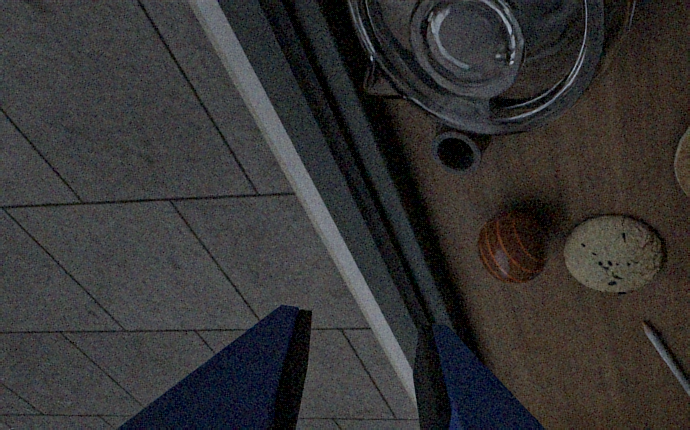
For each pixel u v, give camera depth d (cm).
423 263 61.8
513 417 8.7
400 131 53.7
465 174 51.3
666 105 49.7
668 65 47.2
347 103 49.4
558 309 68.7
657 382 76.9
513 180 56.4
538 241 56.1
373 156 52.9
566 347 73.5
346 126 51.0
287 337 9.5
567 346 73.3
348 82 48.0
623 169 54.5
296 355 9.2
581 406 82.3
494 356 76.1
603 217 58.1
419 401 10.5
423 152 55.1
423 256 61.2
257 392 7.8
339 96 49.0
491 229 55.8
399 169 55.7
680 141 50.4
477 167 50.6
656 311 67.5
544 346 73.7
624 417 83.3
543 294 67.1
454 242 62.7
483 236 56.3
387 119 53.1
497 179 56.5
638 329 69.9
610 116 50.8
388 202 56.5
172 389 7.4
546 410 83.8
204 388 7.6
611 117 50.9
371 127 50.9
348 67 47.4
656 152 52.9
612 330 70.5
